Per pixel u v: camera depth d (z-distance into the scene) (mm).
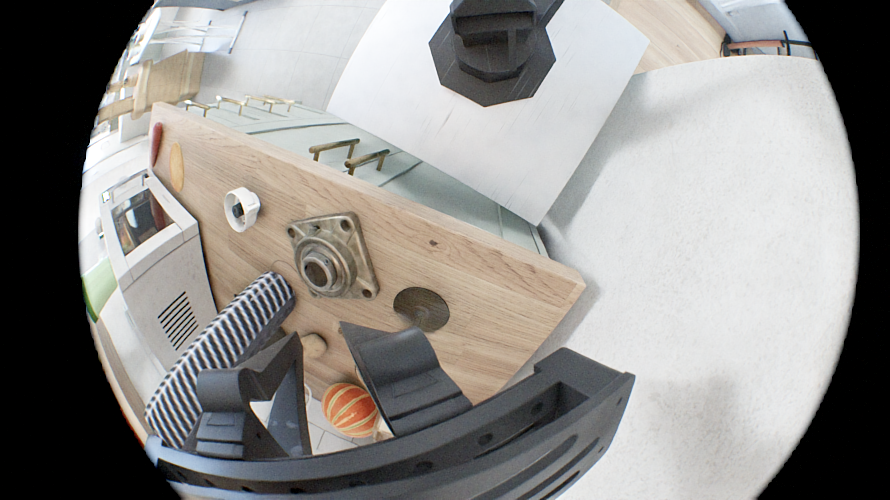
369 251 302
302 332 383
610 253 331
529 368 406
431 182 589
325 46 923
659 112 289
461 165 448
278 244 311
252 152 258
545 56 353
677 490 60
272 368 64
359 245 285
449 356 365
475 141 430
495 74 325
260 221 299
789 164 69
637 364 198
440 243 291
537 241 503
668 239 226
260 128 444
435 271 306
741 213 130
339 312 349
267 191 280
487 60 305
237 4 642
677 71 244
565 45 346
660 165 271
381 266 309
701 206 186
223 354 176
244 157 261
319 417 463
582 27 326
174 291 238
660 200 257
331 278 270
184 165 267
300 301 350
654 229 255
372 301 333
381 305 334
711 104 176
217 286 378
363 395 388
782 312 62
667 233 230
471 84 383
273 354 72
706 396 102
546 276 299
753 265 106
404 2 326
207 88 940
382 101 408
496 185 458
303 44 907
